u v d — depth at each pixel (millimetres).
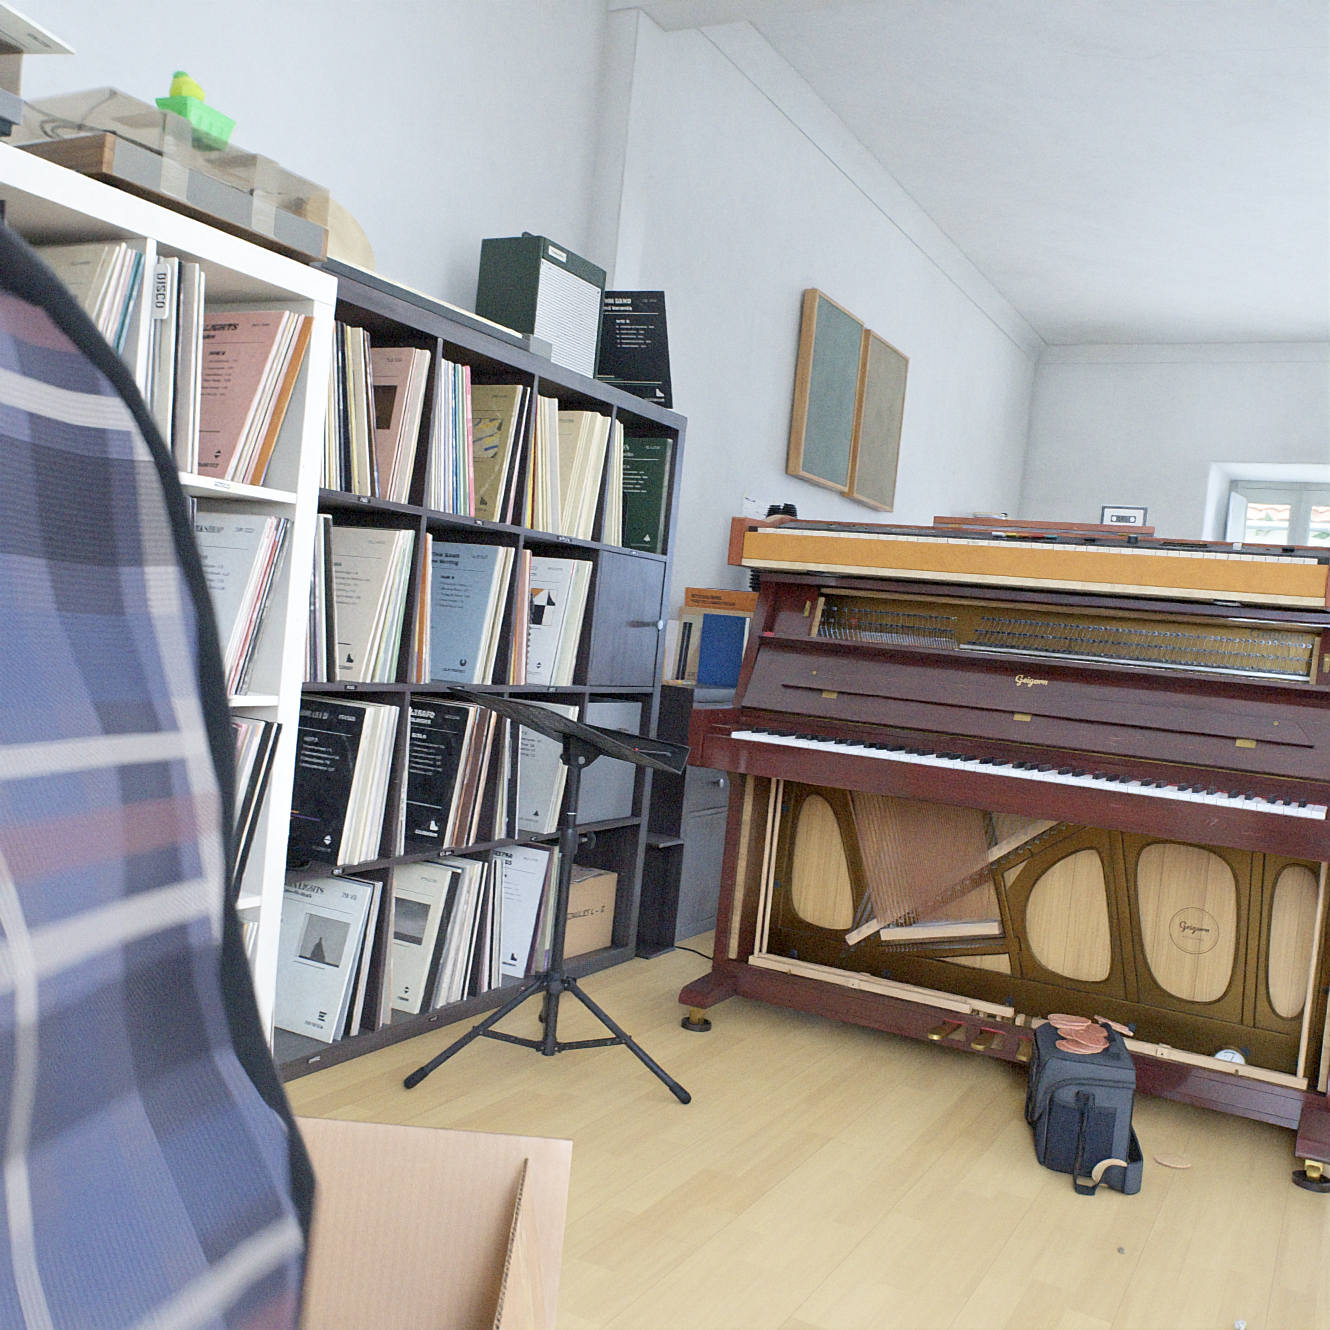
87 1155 171
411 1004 2917
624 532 3672
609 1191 2201
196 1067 199
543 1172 1013
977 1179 2405
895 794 2823
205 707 213
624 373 3587
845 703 3089
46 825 169
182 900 202
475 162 3422
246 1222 193
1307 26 4151
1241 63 4442
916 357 6630
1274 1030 2919
